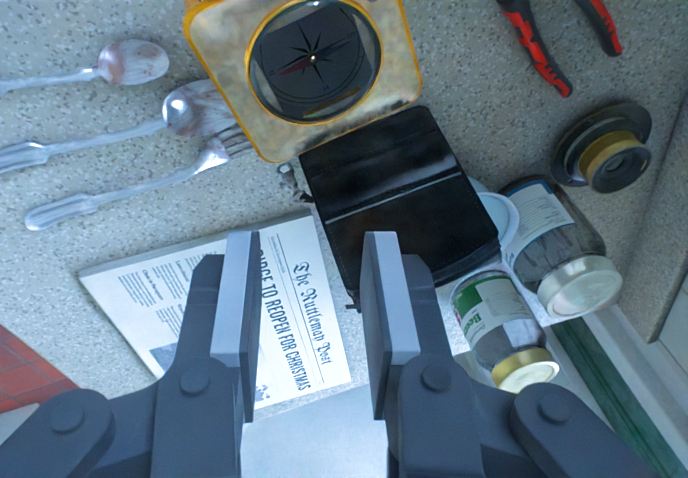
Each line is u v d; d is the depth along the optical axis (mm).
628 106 460
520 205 491
